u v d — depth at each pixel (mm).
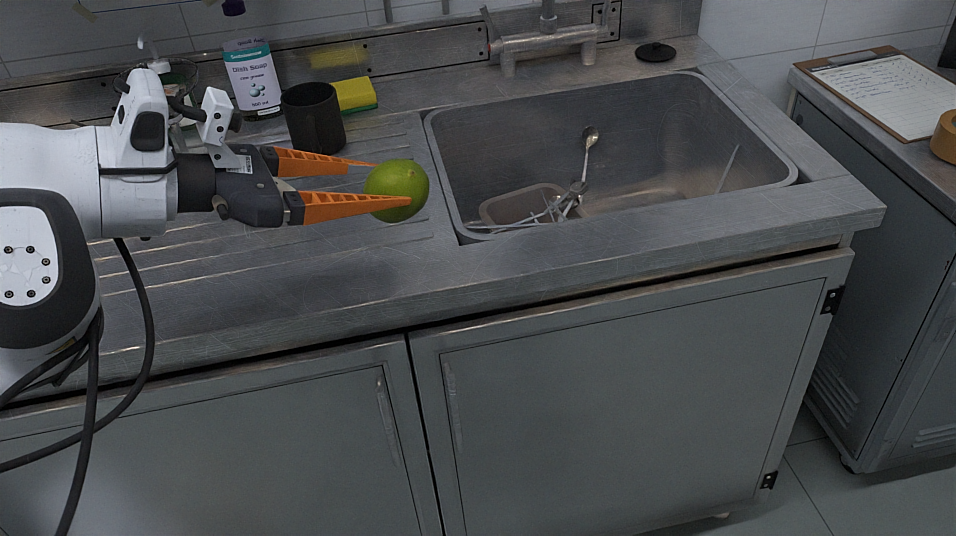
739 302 1038
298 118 1079
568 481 1247
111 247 990
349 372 963
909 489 1596
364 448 1073
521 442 1144
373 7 1252
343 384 975
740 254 1004
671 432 1217
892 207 1258
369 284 893
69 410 902
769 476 1382
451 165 1293
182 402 932
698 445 1261
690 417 1200
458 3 1278
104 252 983
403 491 1164
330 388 975
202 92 1251
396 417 1041
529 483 1225
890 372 1345
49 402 906
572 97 1257
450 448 1115
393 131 1182
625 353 1057
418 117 1212
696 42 1354
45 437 923
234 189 585
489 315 1040
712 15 1396
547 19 1241
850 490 1603
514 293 906
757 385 1180
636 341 1045
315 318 863
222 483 1055
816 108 1420
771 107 1156
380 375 979
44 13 1150
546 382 1062
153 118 532
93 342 528
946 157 1175
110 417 553
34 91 1191
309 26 1250
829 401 1562
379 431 1055
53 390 902
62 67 1208
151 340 592
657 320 1026
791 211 950
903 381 1319
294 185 1079
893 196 1250
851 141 1333
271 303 878
